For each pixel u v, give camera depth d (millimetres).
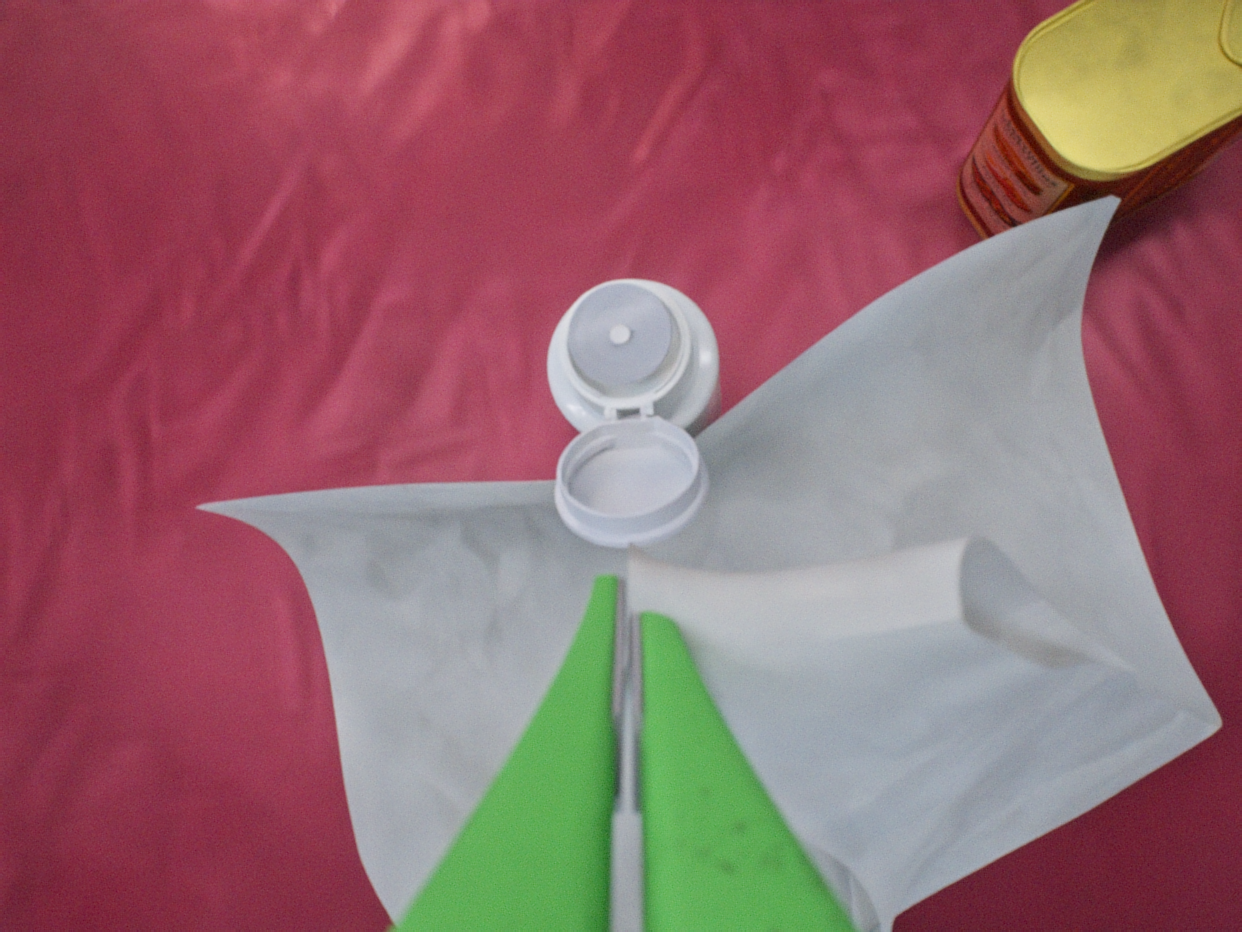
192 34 420
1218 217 349
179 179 408
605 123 388
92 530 385
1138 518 334
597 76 392
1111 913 314
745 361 362
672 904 71
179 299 398
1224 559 329
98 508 386
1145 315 347
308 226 397
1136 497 336
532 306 378
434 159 395
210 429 386
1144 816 318
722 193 376
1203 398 339
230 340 392
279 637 367
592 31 396
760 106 380
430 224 390
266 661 366
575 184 385
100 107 420
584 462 266
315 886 348
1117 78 281
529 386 372
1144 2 284
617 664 110
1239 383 338
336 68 408
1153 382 342
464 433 372
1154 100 279
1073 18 286
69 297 405
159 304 399
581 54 395
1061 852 319
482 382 375
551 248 381
